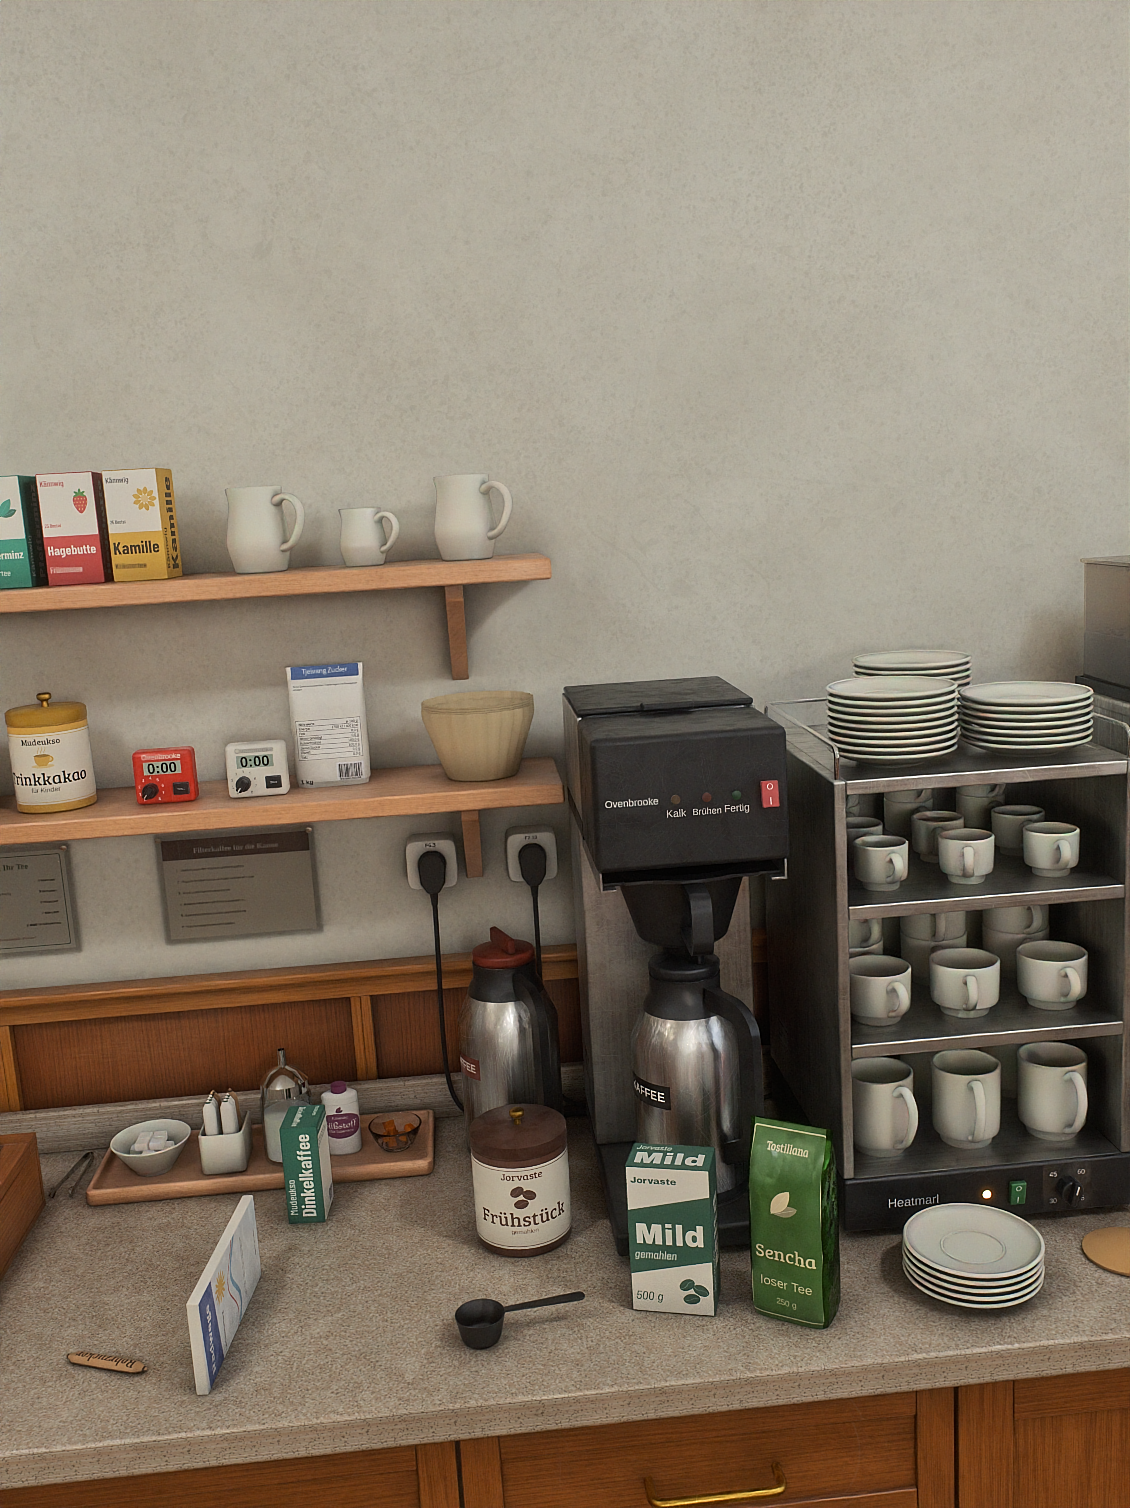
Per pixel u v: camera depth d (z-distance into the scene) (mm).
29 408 1743
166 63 1687
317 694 1732
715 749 1419
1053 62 1777
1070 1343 1343
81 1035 1885
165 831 1657
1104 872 1543
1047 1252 1495
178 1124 1826
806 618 1876
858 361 1822
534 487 1814
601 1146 1715
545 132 1738
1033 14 1764
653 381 1804
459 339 1773
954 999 1545
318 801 1669
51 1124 1864
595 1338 1389
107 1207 1714
